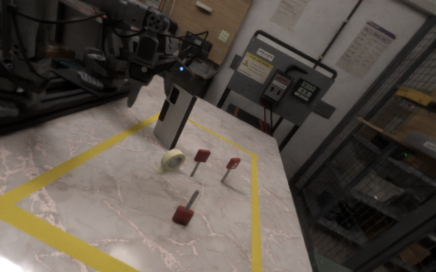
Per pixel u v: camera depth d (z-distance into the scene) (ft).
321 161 6.879
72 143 1.354
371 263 3.340
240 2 5.361
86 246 0.889
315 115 6.337
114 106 2.008
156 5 5.777
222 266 1.103
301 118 4.539
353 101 5.976
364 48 5.421
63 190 1.055
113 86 1.812
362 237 6.118
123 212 1.105
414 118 3.892
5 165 1.027
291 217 1.790
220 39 5.796
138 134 1.791
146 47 1.074
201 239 1.185
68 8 6.533
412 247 5.767
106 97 1.971
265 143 3.152
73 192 1.071
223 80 6.467
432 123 3.517
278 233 1.535
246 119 5.539
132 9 0.992
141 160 1.523
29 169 1.067
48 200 0.980
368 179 5.408
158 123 1.837
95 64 1.799
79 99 1.600
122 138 1.640
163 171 1.532
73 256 0.838
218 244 1.210
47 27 1.062
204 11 5.605
